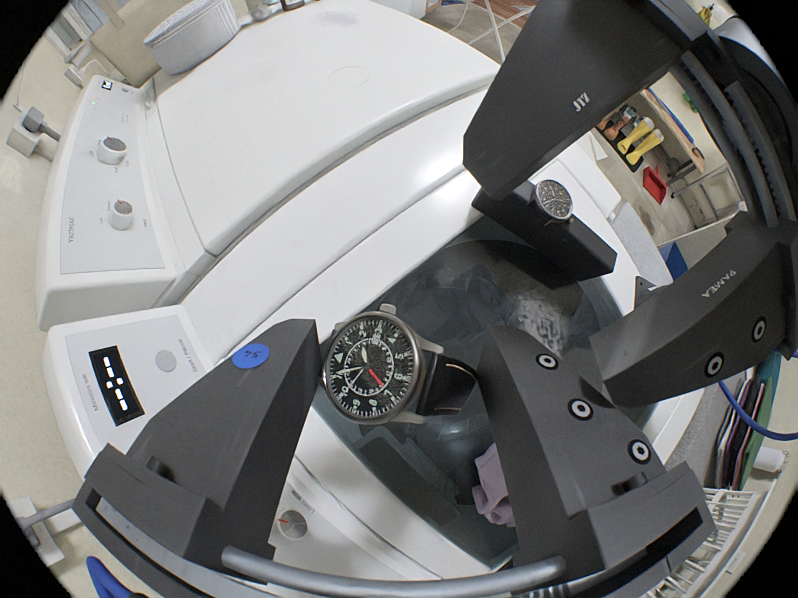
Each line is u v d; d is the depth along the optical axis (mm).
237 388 59
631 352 50
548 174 272
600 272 212
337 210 262
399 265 253
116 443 98
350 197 264
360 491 223
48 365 73
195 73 303
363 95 285
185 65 284
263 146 273
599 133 1354
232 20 273
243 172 268
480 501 205
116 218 177
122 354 146
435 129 278
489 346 89
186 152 273
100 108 174
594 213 267
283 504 188
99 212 164
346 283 250
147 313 195
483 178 52
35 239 124
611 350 58
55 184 96
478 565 208
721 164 741
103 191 175
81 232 133
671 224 1284
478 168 52
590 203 269
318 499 223
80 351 104
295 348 77
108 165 190
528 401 59
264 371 67
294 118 279
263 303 249
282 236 258
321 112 280
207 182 266
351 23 316
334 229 259
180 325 227
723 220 485
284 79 291
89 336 119
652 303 56
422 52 302
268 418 54
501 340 84
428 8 1342
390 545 218
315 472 225
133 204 222
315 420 233
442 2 1540
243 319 246
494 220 256
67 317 117
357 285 250
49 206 91
